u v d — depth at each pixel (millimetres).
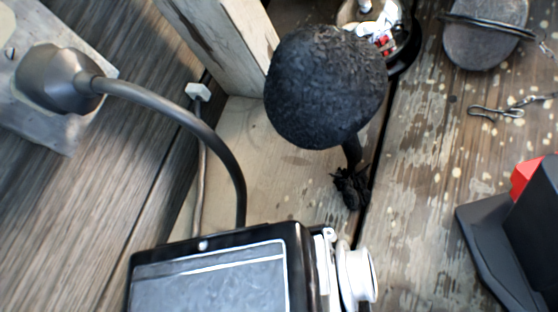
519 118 237
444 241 222
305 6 361
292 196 275
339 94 144
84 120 210
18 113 178
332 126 149
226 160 185
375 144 269
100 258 281
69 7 230
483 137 240
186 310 113
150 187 324
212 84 371
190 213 304
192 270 118
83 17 239
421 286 216
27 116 182
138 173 301
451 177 237
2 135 208
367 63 150
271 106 161
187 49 330
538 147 225
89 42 245
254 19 262
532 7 268
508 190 221
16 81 170
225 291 111
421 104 268
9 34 168
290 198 275
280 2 378
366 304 200
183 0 236
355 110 148
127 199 295
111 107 269
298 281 105
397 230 236
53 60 163
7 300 224
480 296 203
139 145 298
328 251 126
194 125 167
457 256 216
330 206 260
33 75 165
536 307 182
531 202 152
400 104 274
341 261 135
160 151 320
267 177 291
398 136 264
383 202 247
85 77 165
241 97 340
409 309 214
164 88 312
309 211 265
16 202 220
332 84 142
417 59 286
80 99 173
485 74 259
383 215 243
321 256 124
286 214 270
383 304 220
